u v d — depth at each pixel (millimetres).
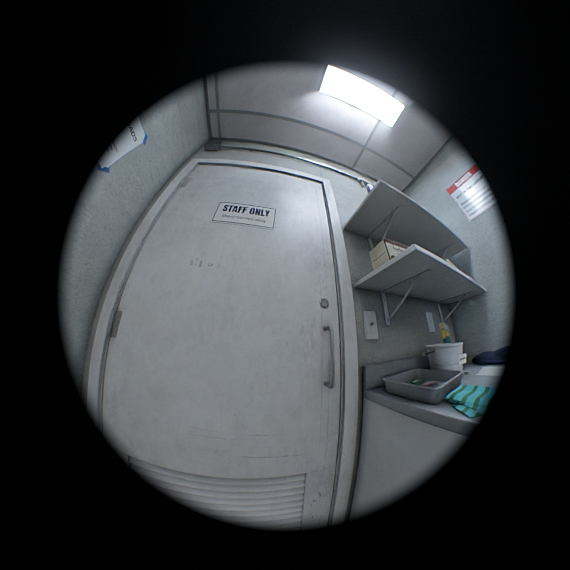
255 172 673
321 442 328
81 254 216
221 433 289
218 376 342
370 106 482
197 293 403
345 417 356
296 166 787
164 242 429
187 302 387
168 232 445
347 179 885
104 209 260
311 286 496
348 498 246
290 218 590
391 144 706
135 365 287
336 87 421
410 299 602
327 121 661
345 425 347
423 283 447
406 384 271
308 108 591
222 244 476
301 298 472
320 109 589
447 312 673
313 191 711
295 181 712
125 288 344
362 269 580
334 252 574
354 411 367
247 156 730
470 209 501
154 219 442
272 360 389
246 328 403
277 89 481
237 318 406
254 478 255
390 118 512
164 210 473
